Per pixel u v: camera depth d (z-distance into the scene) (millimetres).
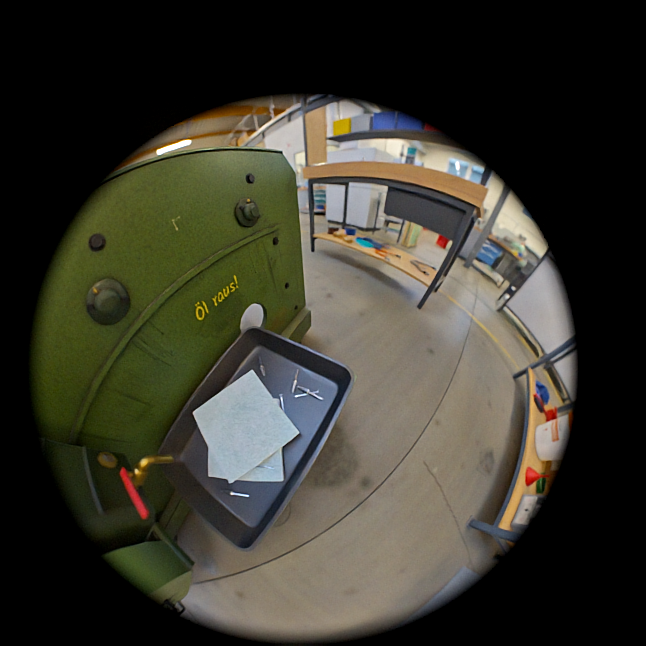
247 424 310
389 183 444
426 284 785
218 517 214
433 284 733
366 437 595
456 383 654
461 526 278
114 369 144
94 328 94
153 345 206
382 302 991
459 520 301
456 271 1416
